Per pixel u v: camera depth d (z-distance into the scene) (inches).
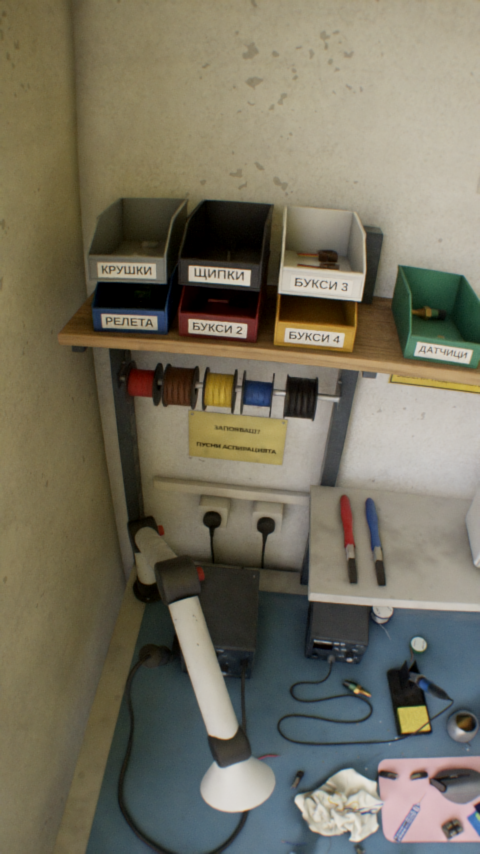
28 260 26.95
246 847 31.66
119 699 40.38
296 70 26.53
